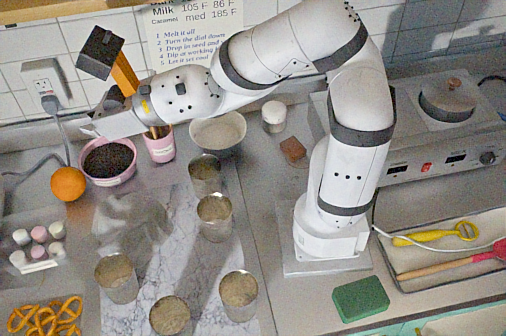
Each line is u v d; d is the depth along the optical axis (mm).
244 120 1210
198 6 1063
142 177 1179
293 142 1204
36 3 756
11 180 1182
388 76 1308
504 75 1370
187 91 706
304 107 1310
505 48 1325
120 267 989
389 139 642
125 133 788
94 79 1156
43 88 1100
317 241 972
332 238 961
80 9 770
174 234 1079
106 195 1149
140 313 970
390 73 1301
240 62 663
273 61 653
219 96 739
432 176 1140
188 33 1110
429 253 1034
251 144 1235
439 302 972
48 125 1194
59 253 1026
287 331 944
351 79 640
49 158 1222
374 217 1096
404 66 1293
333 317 959
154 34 1093
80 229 1094
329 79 679
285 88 1264
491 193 1129
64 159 1218
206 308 974
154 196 1142
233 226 1088
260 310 971
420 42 1280
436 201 1119
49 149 1240
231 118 1243
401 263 1018
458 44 1313
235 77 668
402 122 1126
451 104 1102
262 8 1104
